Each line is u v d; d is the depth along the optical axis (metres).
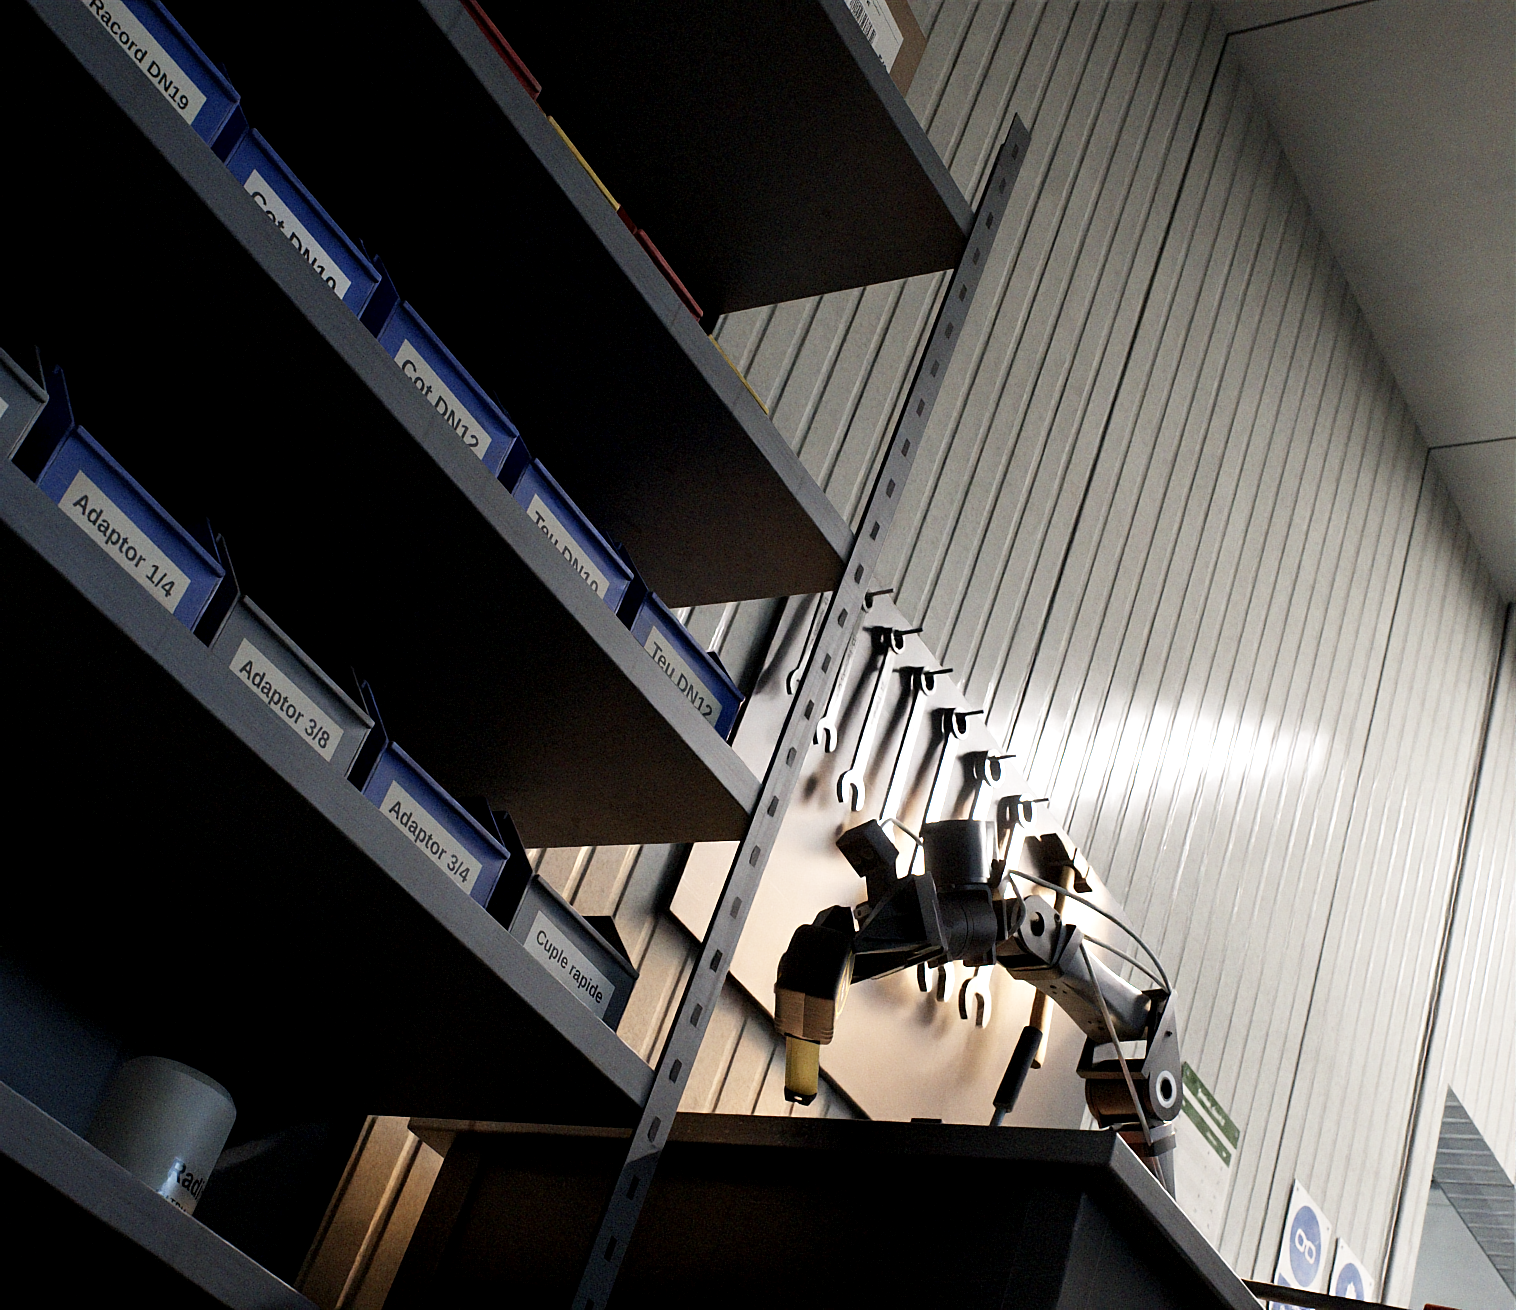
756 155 2.307
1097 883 3.232
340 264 1.671
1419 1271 8.424
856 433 2.842
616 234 1.864
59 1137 1.382
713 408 1.975
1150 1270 1.834
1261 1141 3.633
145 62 1.527
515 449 1.833
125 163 1.514
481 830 1.742
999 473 3.116
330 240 1.664
